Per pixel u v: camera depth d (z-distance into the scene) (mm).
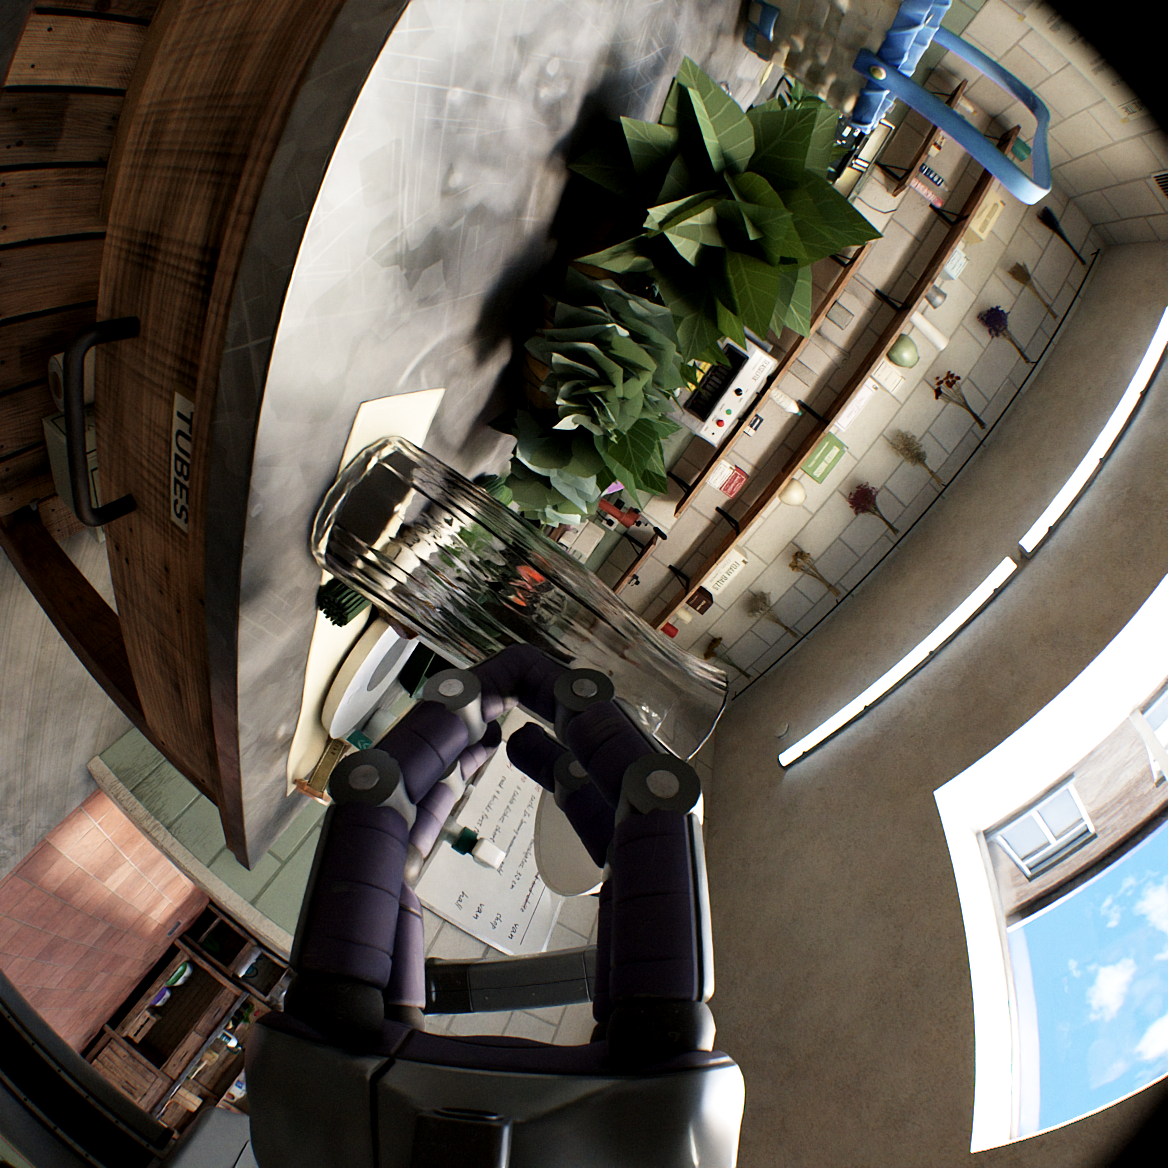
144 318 155
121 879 1839
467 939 1498
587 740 130
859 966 972
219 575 183
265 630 223
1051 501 1034
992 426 1444
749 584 2565
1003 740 948
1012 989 583
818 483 2117
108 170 293
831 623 2407
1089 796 1954
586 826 153
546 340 217
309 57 64
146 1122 320
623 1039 67
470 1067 74
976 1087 345
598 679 146
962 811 1112
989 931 755
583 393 211
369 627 372
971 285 1197
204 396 141
